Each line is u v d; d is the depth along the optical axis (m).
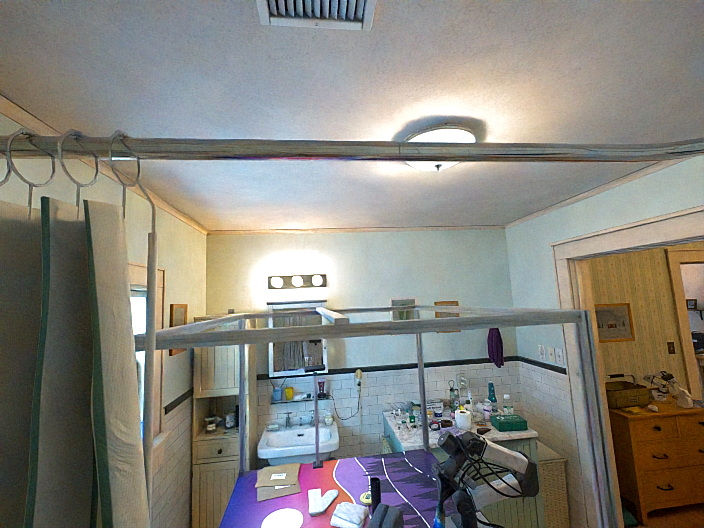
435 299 2.842
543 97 1.041
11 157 0.292
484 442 1.238
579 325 0.812
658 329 3.064
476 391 2.774
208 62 0.824
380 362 2.720
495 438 2.084
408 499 1.468
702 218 1.465
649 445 2.465
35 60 0.793
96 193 1.338
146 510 0.303
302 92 0.959
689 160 1.523
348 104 1.028
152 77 0.868
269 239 2.735
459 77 0.925
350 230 2.814
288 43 0.775
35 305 0.309
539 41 0.807
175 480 1.945
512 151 0.368
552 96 1.038
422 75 0.909
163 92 0.930
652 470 2.448
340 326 0.712
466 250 2.932
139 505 0.297
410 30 0.754
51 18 0.682
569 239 2.204
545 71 0.918
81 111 1.001
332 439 2.249
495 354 2.752
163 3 0.660
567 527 2.254
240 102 0.992
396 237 2.869
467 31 0.765
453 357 2.799
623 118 1.194
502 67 0.893
